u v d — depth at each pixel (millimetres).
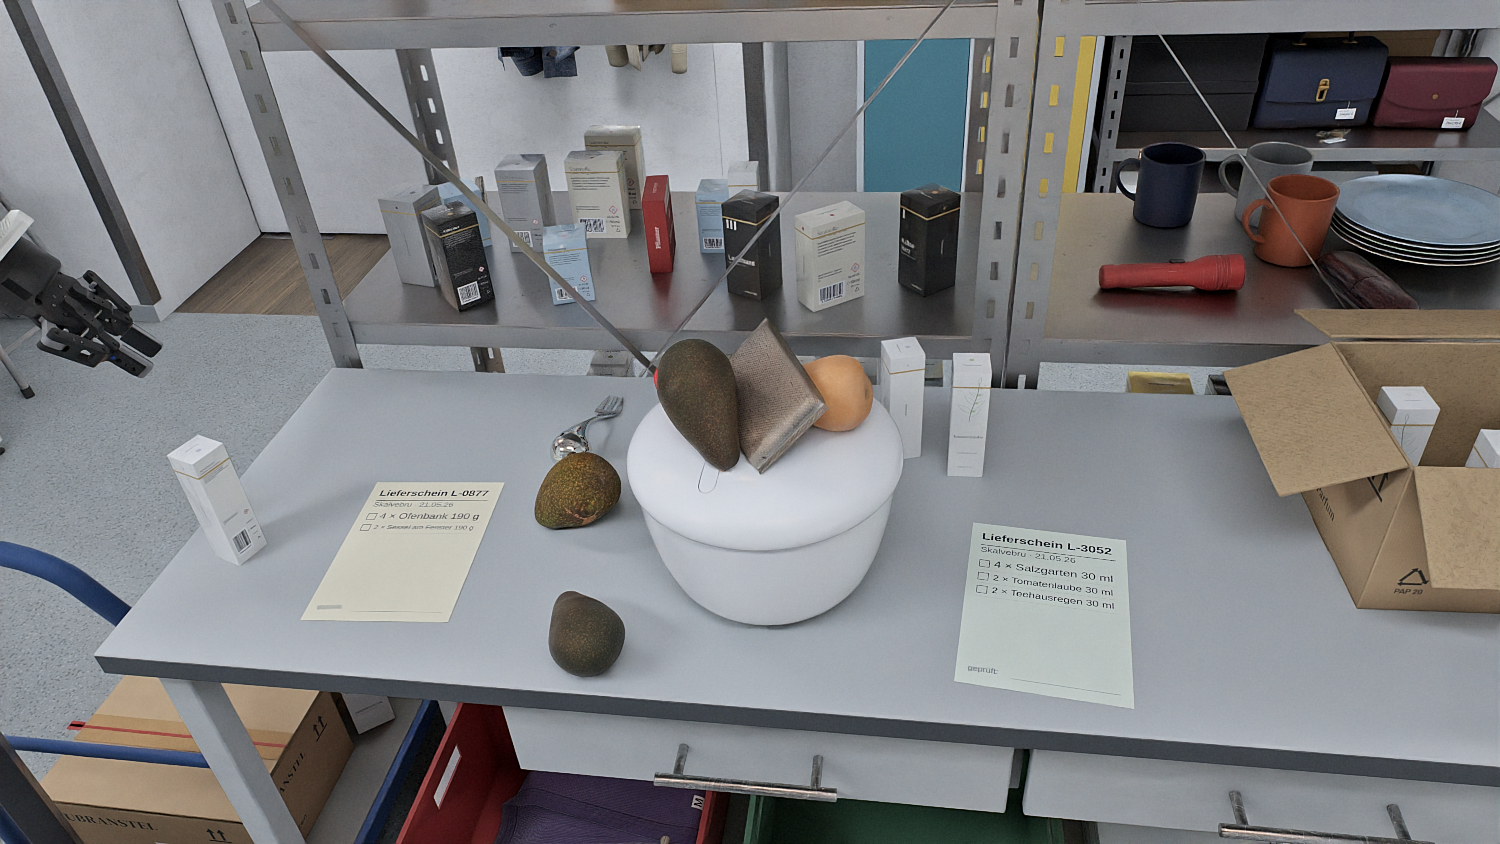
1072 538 1046
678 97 2726
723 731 978
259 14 1167
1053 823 1347
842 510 861
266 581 1068
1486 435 920
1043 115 1081
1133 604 971
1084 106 2651
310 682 975
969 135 1528
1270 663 907
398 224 1390
